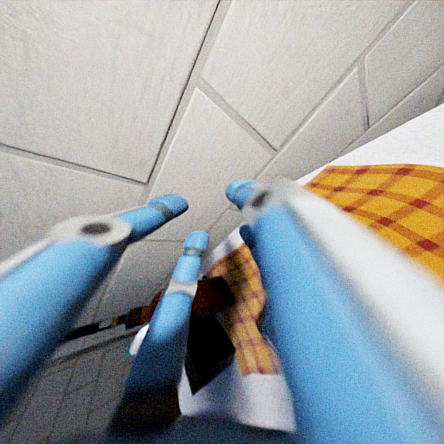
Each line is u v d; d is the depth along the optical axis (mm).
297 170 370
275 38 163
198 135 213
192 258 103
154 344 56
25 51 114
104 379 1293
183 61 150
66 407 1100
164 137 198
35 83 127
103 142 177
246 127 232
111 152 188
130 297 638
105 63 132
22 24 106
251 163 294
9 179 172
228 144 243
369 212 169
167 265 523
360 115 303
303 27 164
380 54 220
